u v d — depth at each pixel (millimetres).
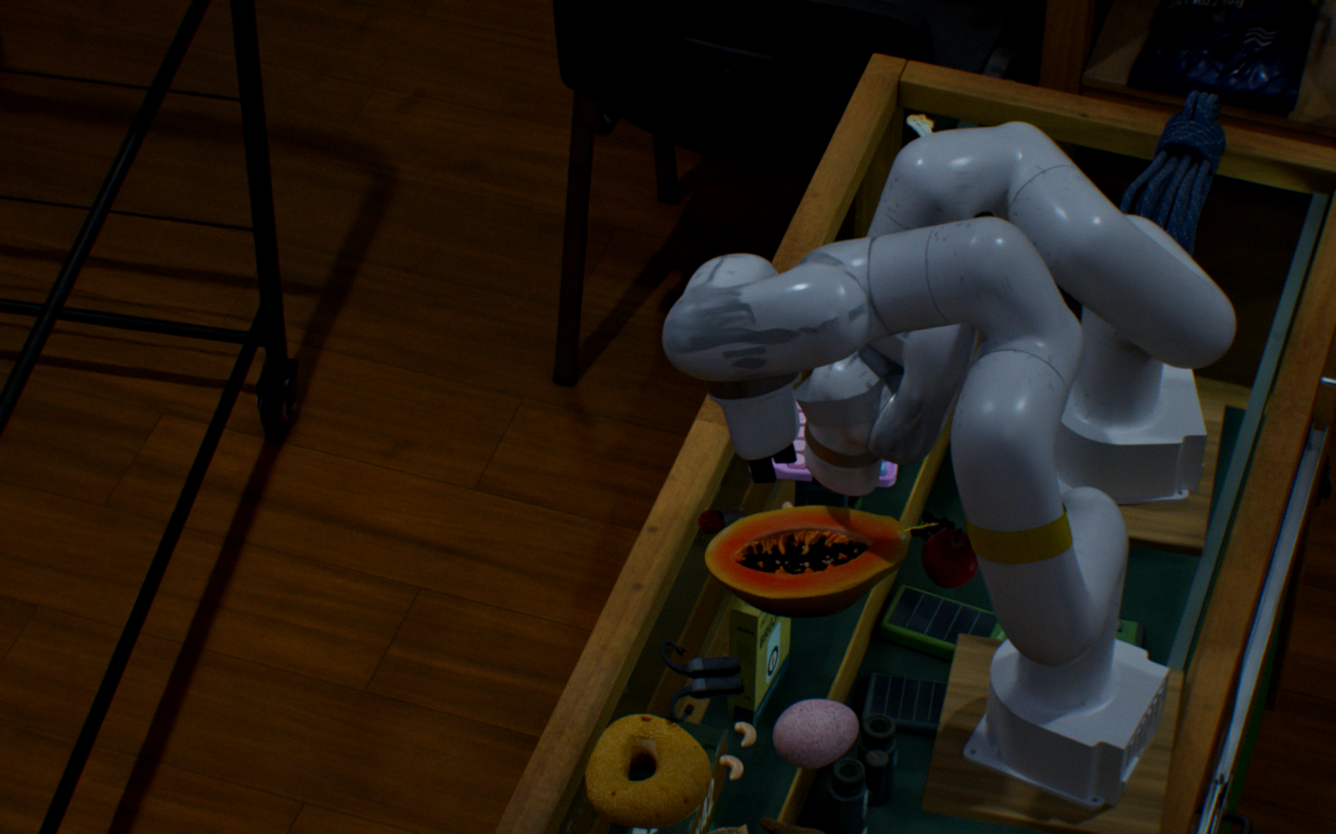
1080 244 2808
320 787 4134
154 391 4646
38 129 5061
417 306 4776
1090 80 4820
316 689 4250
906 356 2894
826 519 3091
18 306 4571
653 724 2940
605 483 4520
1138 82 4802
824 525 3086
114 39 5223
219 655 4291
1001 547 2636
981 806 2906
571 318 4601
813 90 4082
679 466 3229
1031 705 2889
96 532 4449
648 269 4836
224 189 4962
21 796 4121
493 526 4461
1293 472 3254
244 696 4241
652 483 4520
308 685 4255
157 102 3826
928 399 2906
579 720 2995
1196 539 3141
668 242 4880
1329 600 4370
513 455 4558
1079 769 2883
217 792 4128
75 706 4228
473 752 4176
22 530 4451
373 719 4215
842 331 2630
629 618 3085
